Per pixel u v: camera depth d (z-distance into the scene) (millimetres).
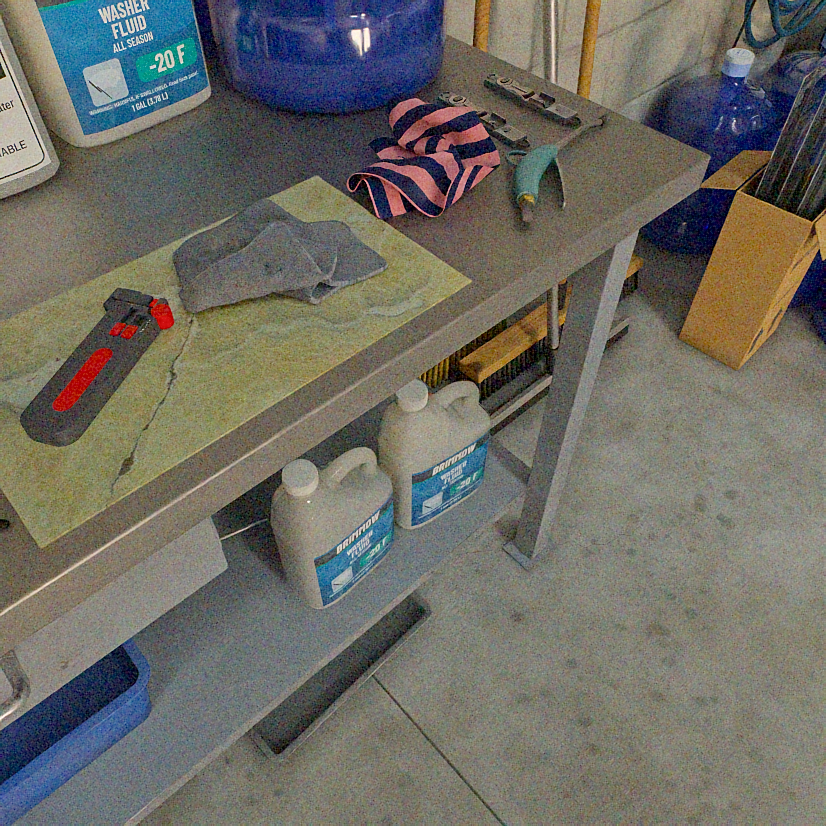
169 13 724
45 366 550
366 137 772
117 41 702
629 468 1525
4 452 497
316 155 748
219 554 614
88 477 484
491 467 1279
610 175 727
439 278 619
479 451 1143
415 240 657
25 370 547
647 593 1342
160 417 518
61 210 684
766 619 1310
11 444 502
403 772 1142
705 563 1382
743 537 1419
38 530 458
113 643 582
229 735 987
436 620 1305
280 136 772
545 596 1337
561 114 790
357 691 1223
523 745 1169
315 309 593
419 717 1196
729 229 1518
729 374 1702
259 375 545
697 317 1701
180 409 523
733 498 1478
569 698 1218
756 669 1251
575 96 833
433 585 1350
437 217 680
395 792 1124
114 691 1020
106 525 463
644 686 1231
